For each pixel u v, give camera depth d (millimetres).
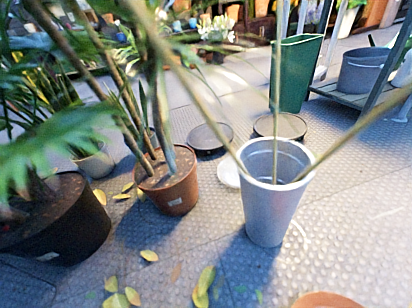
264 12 3357
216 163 1120
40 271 767
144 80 3090
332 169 937
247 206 562
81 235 698
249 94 1886
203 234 773
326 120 1292
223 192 934
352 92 1231
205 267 671
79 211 669
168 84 2646
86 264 755
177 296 616
